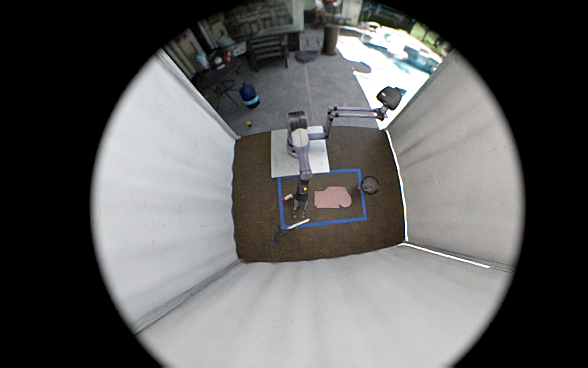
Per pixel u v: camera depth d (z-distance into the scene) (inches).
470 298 4.82
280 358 5.20
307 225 27.89
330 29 44.63
